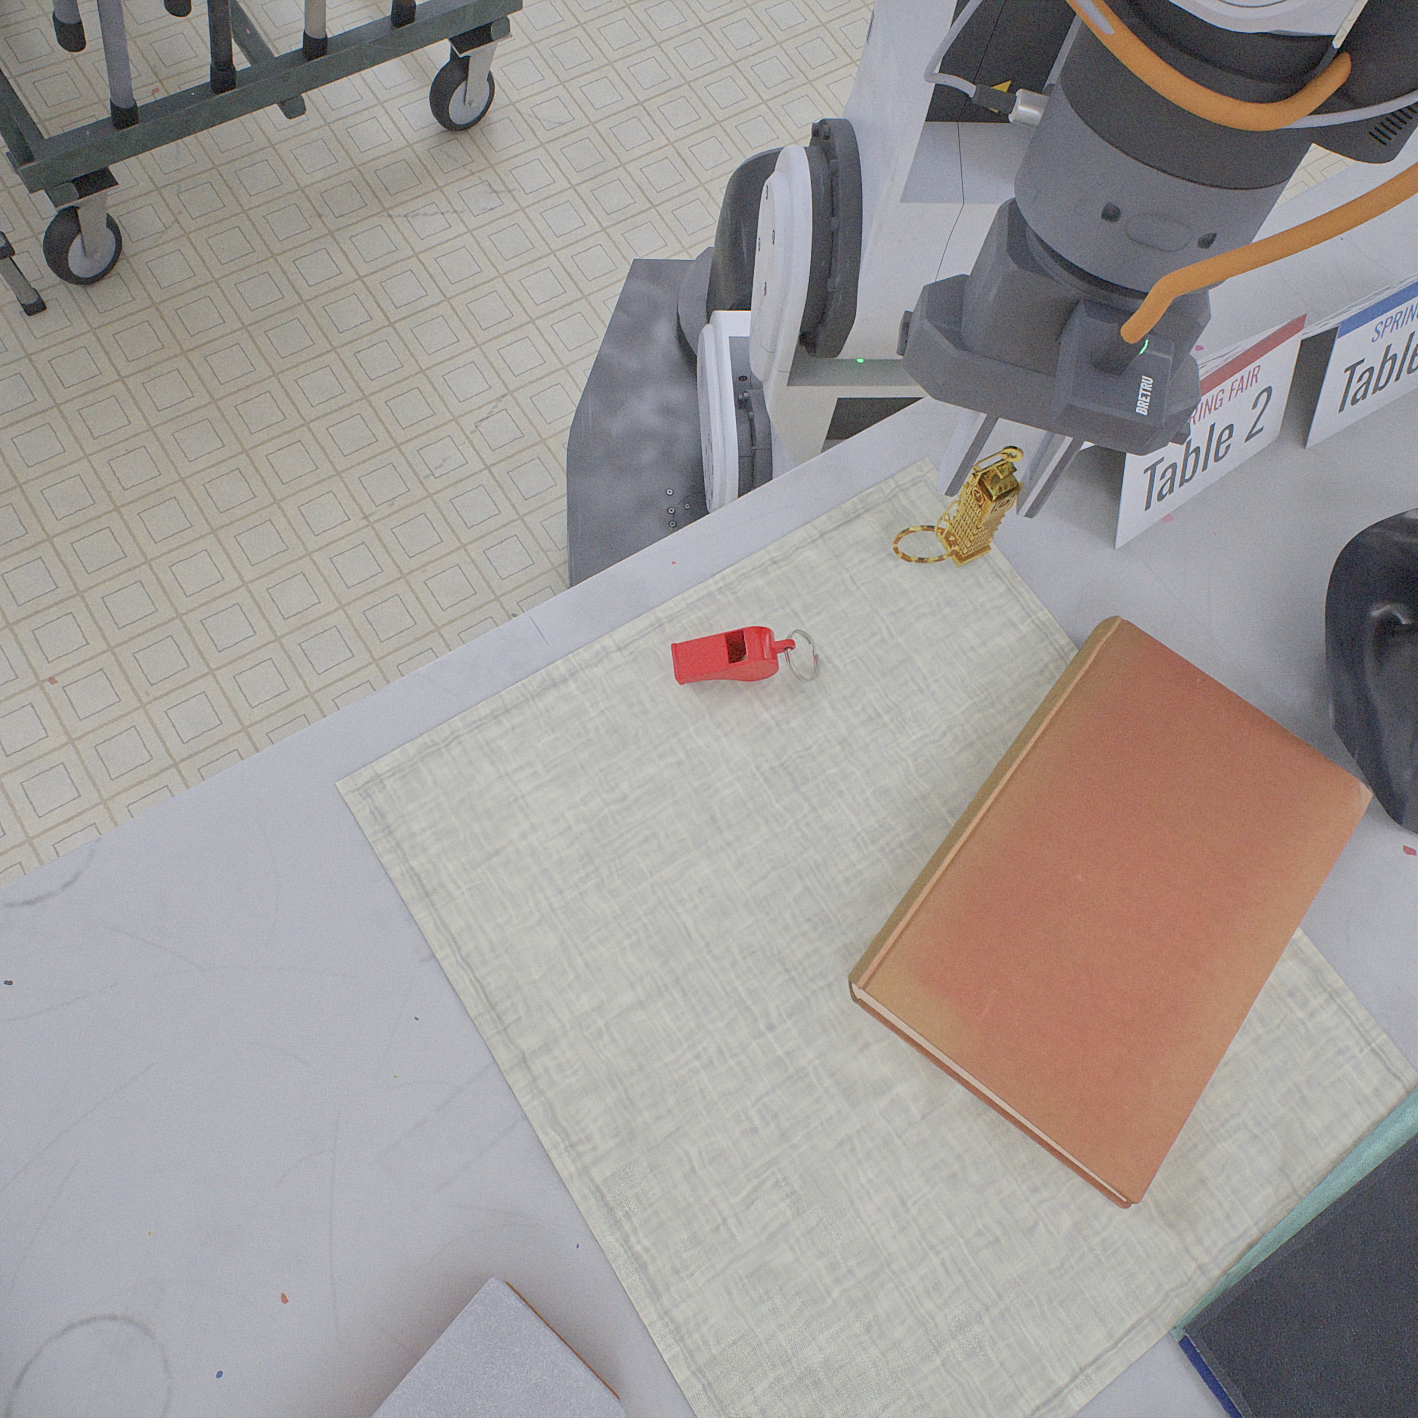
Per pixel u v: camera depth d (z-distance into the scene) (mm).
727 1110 548
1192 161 431
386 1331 506
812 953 576
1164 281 414
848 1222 537
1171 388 534
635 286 1394
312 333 1528
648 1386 508
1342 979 600
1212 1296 541
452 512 1463
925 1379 519
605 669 615
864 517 661
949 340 522
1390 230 770
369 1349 503
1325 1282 544
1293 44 414
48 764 1311
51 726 1326
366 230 1589
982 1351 525
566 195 1642
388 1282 512
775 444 1111
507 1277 517
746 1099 550
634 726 606
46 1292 499
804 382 905
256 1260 510
